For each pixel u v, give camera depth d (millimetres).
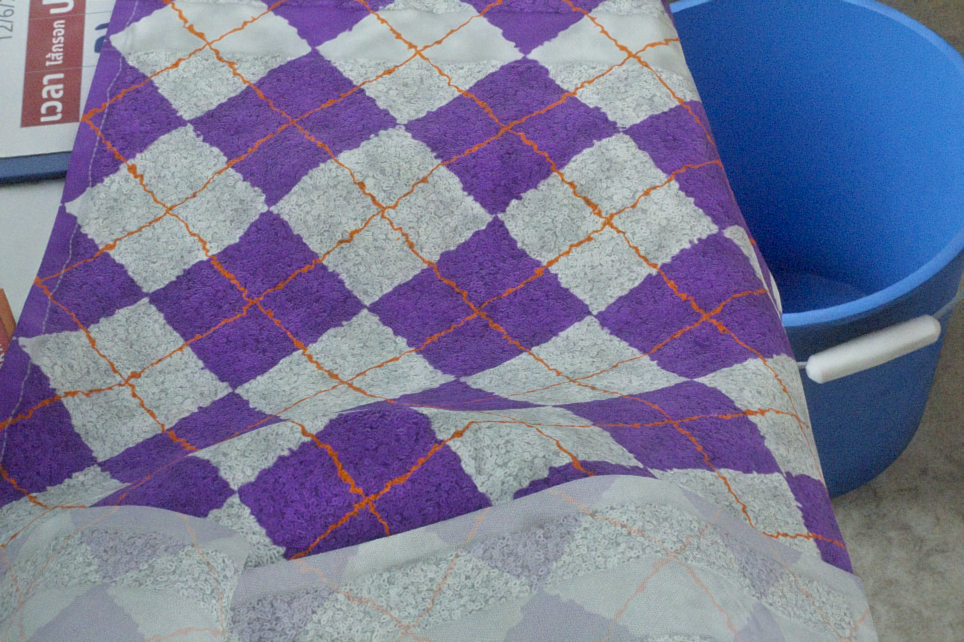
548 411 972
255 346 1064
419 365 1045
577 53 1134
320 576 911
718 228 1076
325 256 1084
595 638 876
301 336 1064
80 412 1039
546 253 1076
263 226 1094
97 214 1111
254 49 1153
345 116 1121
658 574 883
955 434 2061
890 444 2014
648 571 884
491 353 1047
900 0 2333
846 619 950
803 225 2129
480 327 1058
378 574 909
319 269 1082
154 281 1088
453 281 1074
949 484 2035
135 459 1027
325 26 1157
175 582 891
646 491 906
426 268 1078
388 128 1113
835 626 942
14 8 1187
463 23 1150
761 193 2112
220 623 891
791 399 1028
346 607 906
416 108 1122
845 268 2141
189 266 1091
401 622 901
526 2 1154
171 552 901
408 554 910
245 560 910
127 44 1161
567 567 892
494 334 1055
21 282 1100
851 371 1820
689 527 904
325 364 1052
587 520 899
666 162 1093
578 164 1091
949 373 2096
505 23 1148
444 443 929
